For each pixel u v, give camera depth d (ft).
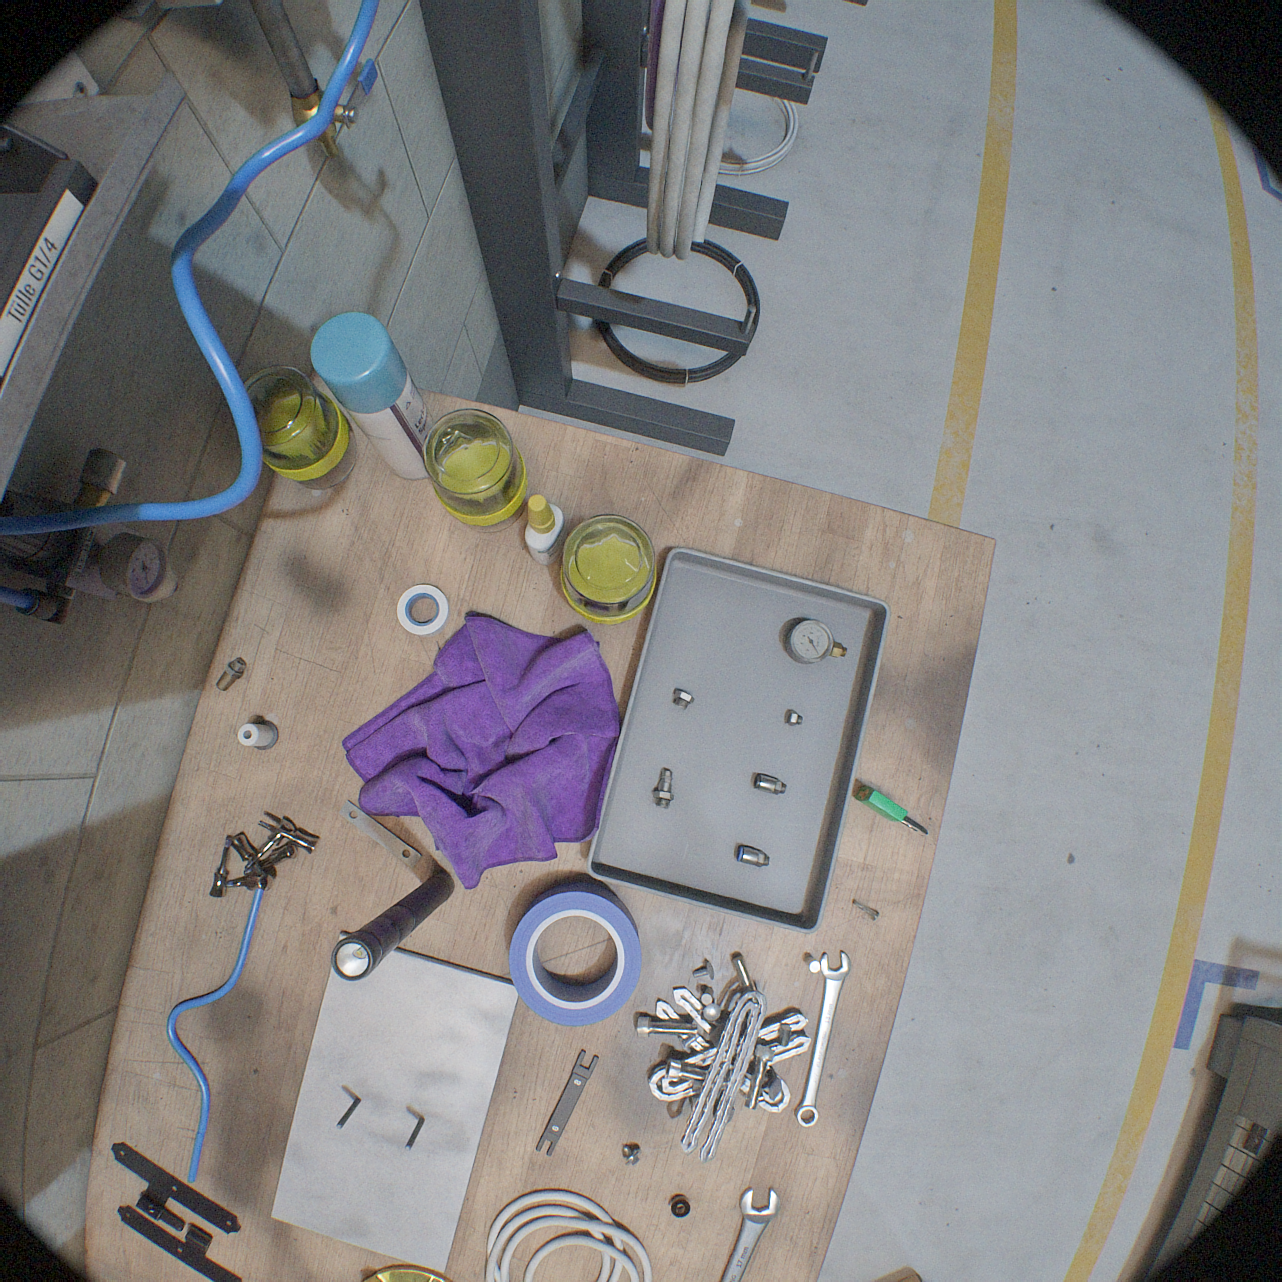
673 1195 2.084
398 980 2.128
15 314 0.706
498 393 4.776
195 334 0.992
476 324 3.963
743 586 2.315
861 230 5.680
